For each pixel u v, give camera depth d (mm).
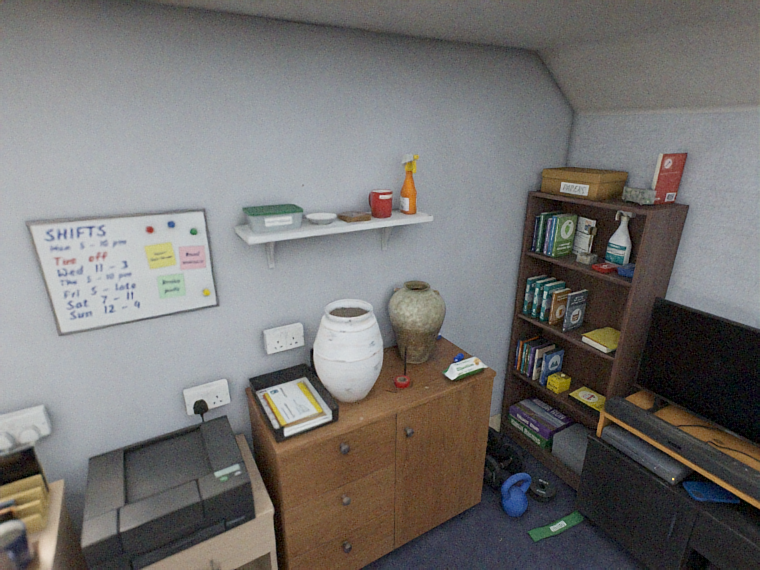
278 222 1370
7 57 1059
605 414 1794
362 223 1503
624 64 1670
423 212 1830
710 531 1508
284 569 1601
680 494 1572
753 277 1611
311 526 1512
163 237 1337
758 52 1346
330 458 1459
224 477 1294
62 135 1153
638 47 1566
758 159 1540
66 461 1413
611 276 1834
